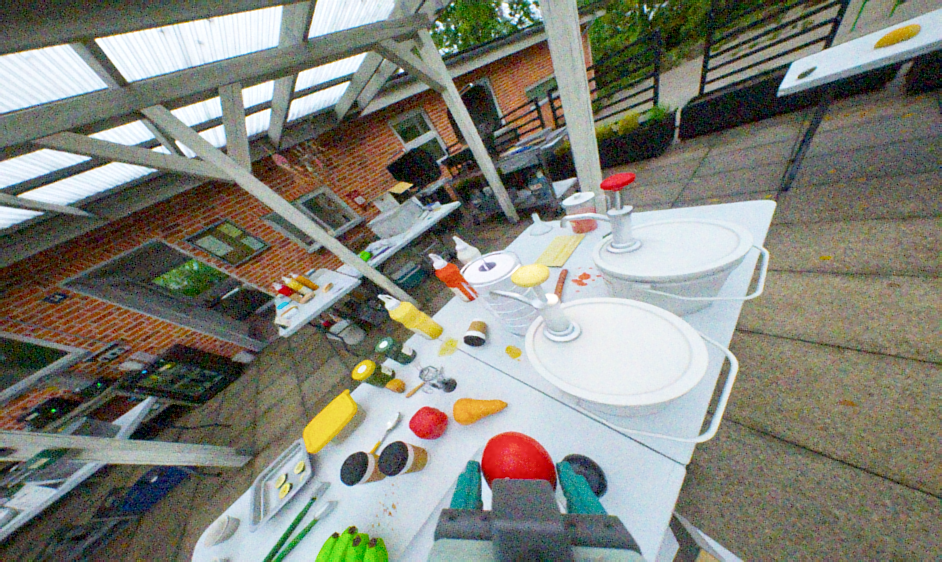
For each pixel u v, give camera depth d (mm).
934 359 688
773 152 1756
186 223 2735
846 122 1654
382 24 1482
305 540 469
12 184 1394
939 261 853
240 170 1250
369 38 1458
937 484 547
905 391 667
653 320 331
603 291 625
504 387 535
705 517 653
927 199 1032
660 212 778
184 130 1100
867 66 947
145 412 1678
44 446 1078
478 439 471
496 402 488
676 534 445
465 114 2024
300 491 562
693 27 7437
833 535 555
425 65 1712
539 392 491
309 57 1307
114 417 2765
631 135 2528
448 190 4908
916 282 836
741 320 989
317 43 1313
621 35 7941
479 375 592
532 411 467
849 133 1557
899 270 884
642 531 295
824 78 1016
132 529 1678
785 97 2012
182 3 838
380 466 420
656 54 2166
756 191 1525
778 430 715
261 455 1676
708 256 373
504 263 472
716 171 1891
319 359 2431
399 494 457
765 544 584
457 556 98
